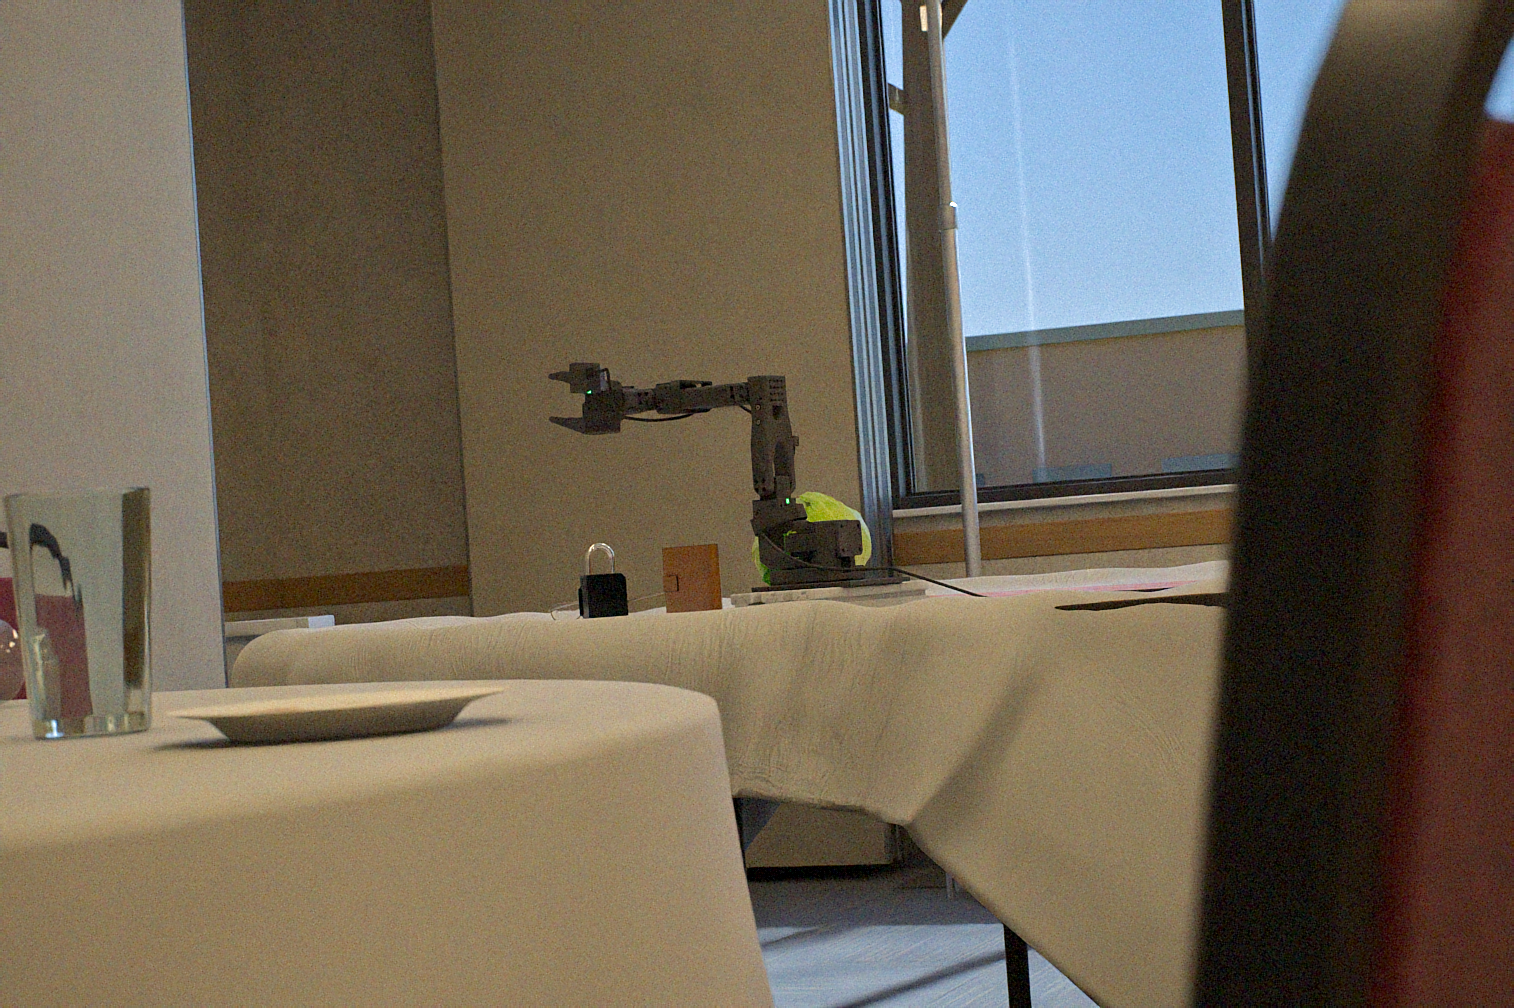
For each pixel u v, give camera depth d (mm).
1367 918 358
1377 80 354
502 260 7324
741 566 7077
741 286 7072
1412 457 354
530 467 7297
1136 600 2934
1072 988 5074
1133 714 2919
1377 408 344
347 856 948
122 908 867
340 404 7818
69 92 4859
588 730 1137
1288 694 349
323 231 7835
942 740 2823
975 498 6873
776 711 2856
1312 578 347
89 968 855
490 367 7339
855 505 6962
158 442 5031
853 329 6971
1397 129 350
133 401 4969
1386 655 354
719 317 7095
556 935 1054
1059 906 2872
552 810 1065
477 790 1017
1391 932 366
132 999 865
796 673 2862
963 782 2863
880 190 7264
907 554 7191
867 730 2875
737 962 1239
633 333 7185
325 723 1182
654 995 1129
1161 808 2917
